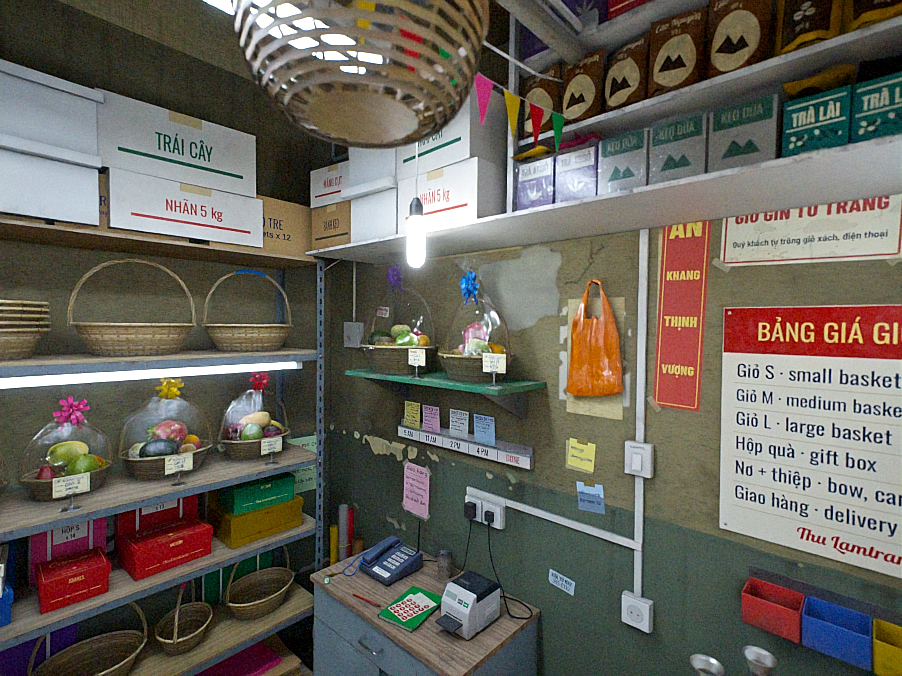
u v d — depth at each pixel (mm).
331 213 1924
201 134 1740
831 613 1151
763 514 1239
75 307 1811
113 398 1906
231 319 2240
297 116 861
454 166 1429
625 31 1249
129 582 1674
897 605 1077
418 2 1801
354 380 2496
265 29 641
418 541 1981
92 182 1516
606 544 1540
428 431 2080
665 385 1405
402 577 1908
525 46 1400
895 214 1069
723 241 1298
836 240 1137
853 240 1116
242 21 703
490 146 1441
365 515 2437
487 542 1882
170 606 2081
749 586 1253
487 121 1428
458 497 1987
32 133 1406
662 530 1418
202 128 1742
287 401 2463
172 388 1857
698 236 1340
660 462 1421
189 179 1714
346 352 2544
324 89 2586
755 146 1011
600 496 1551
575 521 1608
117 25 1895
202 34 2124
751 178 948
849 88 897
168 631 1970
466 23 684
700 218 1292
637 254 1461
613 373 1488
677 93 1115
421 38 877
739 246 1272
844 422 1127
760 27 1025
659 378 1416
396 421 2263
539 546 1715
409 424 2175
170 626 1946
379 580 1867
